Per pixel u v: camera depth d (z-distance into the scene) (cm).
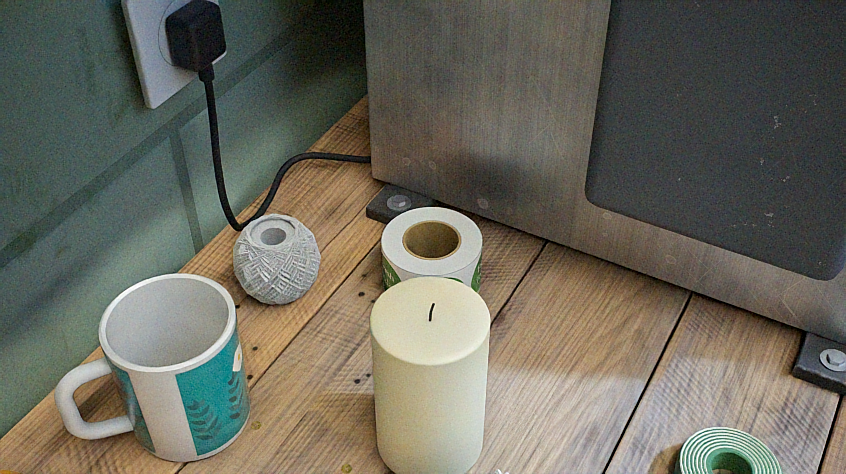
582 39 64.0
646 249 72.2
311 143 92.3
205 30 65.3
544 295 74.0
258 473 62.4
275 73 82.9
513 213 76.8
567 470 62.4
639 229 71.4
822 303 67.3
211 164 79.0
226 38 75.3
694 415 65.6
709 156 58.4
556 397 66.8
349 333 71.2
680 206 61.7
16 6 56.7
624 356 69.5
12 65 57.8
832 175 55.1
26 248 63.9
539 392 67.1
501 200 76.6
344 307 73.1
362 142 88.3
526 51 66.8
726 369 68.6
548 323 71.8
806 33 50.9
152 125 70.9
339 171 85.2
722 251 68.8
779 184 57.2
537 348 70.0
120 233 71.5
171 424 59.8
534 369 68.6
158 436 60.9
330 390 67.3
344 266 76.4
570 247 76.0
